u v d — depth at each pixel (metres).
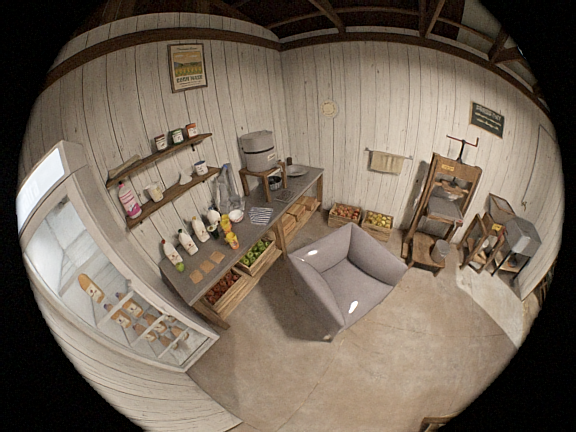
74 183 0.252
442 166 1.249
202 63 1.036
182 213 1.342
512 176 0.763
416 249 1.641
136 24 0.341
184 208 1.352
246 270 1.643
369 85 1.529
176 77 0.907
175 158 1.172
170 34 0.633
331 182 2.534
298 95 2.057
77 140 0.396
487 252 1.341
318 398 0.678
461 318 0.852
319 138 2.278
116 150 0.715
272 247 1.882
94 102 0.424
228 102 1.457
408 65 1.166
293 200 1.833
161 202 0.984
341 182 2.443
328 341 1.170
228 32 1.042
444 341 0.753
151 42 0.567
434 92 1.133
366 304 1.060
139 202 0.966
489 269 1.107
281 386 0.812
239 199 1.736
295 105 2.165
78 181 0.300
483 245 1.129
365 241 1.307
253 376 0.894
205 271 1.112
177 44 0.754
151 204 0.977
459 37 0.475
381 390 0.605
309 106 2.075
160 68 0.766
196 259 1.212
